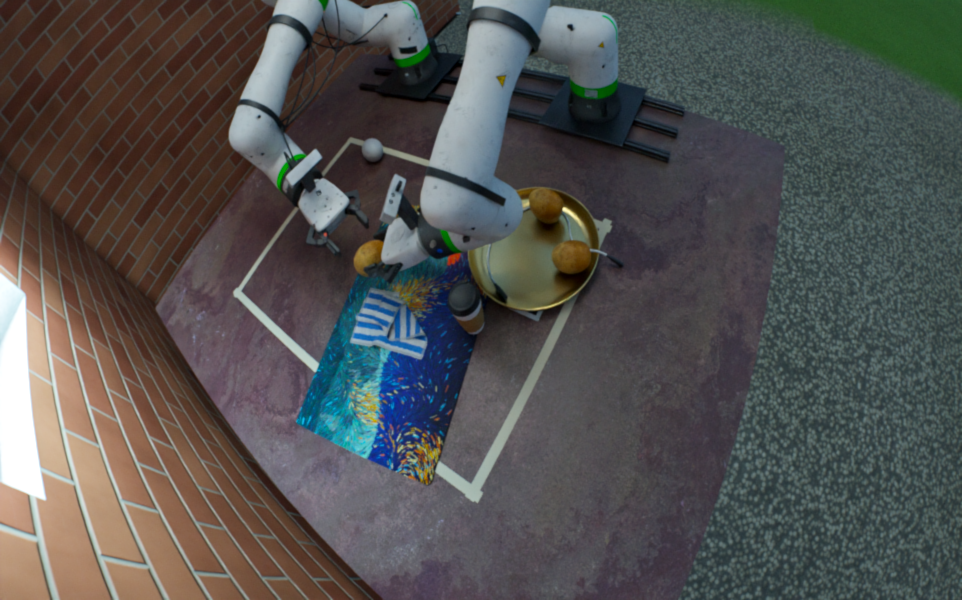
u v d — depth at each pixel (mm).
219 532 541
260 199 1297
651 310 777
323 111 1474
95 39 1119
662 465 633
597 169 988
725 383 667
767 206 817
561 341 795
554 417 725
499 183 678
